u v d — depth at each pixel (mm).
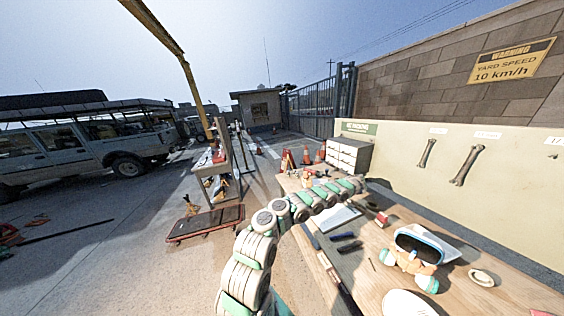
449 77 1913
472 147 460
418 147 622
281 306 416
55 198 3329
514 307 394
